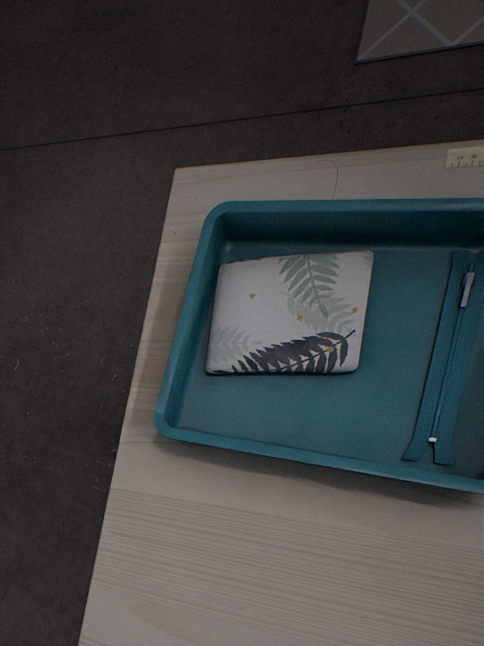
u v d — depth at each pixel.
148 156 1.390
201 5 1.351
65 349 1.464
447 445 0.407
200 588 0.486
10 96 1.580
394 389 0.427
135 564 0.513
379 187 0.442
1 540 1.519
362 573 0.433
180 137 1.357
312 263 0.444
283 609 0.456
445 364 0.411
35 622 1.462
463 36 1.109
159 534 0.504
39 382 1.493
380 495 0.431
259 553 0.467
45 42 1.539
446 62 1.123
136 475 0.517
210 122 1.327
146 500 0.511
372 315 0.436
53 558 1.448
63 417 1.456
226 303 0.471
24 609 1.478
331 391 0.445
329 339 0.436
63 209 1.488
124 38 1.435
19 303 1.533
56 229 1.494
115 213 1.422
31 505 1.485
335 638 0.439
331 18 1.221
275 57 1.269
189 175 0.509
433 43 1.130
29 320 1.516
